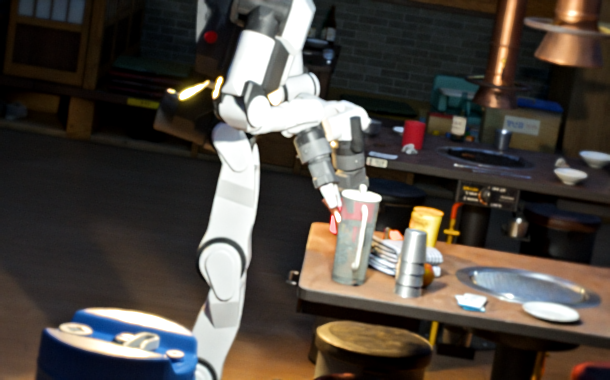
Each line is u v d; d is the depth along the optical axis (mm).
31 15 9574
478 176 6214
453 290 4372
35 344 5794
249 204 4649
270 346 6200
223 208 4660
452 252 4822
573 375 4845
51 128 9727
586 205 6416
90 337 3788
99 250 7228
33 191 8177
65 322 6103
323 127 4614
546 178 6350
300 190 9223
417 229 4255
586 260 7230
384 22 11323
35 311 6183
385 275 4421
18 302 6264
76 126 9680
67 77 9613
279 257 7602
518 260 4850
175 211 8217
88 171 8856
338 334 4813
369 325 4952
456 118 6889
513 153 6837
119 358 3597
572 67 10238
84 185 8492
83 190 8374
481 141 9642
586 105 10069
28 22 9569
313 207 8821
